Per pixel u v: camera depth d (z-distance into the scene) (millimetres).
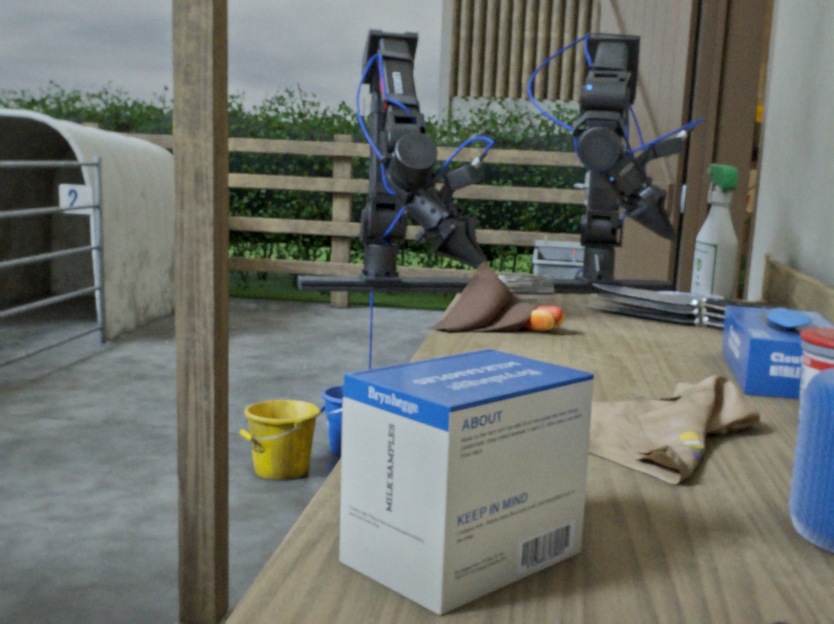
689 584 563
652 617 520
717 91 3043
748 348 1032
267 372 4730
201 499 2064
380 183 1634
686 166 3175
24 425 3687
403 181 1373
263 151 6564
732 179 1590
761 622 520
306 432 3198
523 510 549
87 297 6732
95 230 5136
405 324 6223
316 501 670
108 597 2331
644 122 3387
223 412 2076
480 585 531
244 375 4647
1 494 2969
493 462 521
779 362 1027
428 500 507
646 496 709
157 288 6034
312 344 5455
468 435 502
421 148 1352
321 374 4738
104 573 2459
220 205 1973
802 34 1763
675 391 993
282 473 3195
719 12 2998
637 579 567
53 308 6240
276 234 7537
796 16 1817
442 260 7119
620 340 1327
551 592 545
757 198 2056
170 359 4920
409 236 6552
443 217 1377
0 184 6093
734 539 635
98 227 5078
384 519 536
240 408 4060
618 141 1355
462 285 1718
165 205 6149
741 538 637
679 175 3127
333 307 6752
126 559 2547
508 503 537
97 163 5003
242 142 6570
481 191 6435
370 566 550
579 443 579
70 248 6770
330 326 6036
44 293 6774
